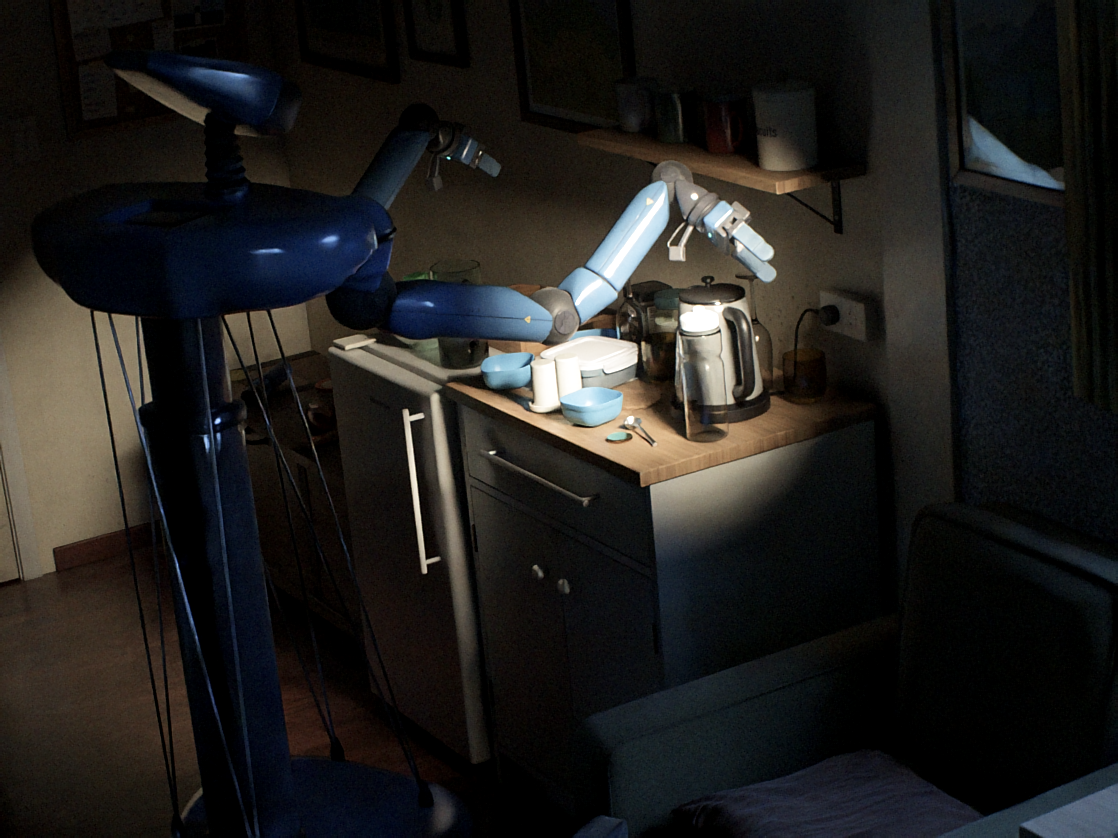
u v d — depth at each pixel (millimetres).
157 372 3873
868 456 4258
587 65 4855
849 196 4178
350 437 5063
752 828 3549
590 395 4355
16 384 6206
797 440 4170
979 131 3796
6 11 5933
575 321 4017
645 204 4057
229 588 3863
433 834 4163
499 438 4524
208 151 3868
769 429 4168
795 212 4341
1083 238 3564
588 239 5051
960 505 3778
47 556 6370
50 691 5630
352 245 3659
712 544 4148
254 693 4004
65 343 6239
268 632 4008
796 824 3535
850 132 4125
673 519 4096
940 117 3869
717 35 4417
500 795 4874
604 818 3032
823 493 4232
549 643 4552
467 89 5366
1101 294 3558
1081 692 3461
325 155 6156
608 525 4224
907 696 3821
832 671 3866
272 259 3613
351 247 3658
